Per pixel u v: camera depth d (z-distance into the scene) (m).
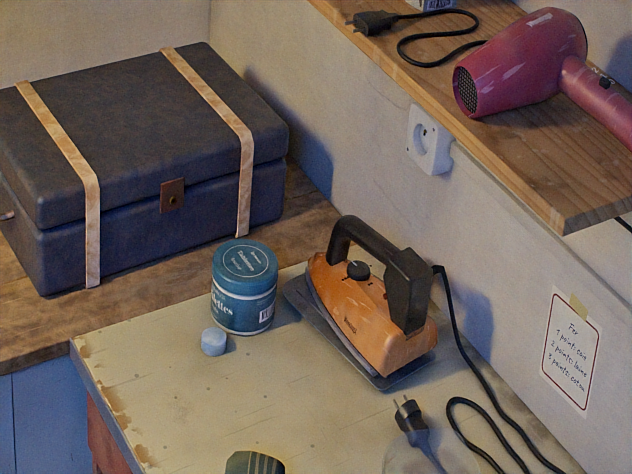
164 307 1.799
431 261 1.844
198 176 1.852
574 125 1.333
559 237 1.576
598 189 1.233
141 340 1.699
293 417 1.617
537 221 1.598
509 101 1.303
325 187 2.087
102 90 1.942
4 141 1.794
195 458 1.536
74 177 1.739
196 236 1.900
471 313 1.776
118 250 1.814
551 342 1.624
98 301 1.788
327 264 1.775
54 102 1.895
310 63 2.060
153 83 1.980
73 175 1.743
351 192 2.015
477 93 1.282
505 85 1.290
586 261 1.538
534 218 1.603
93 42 2.235
